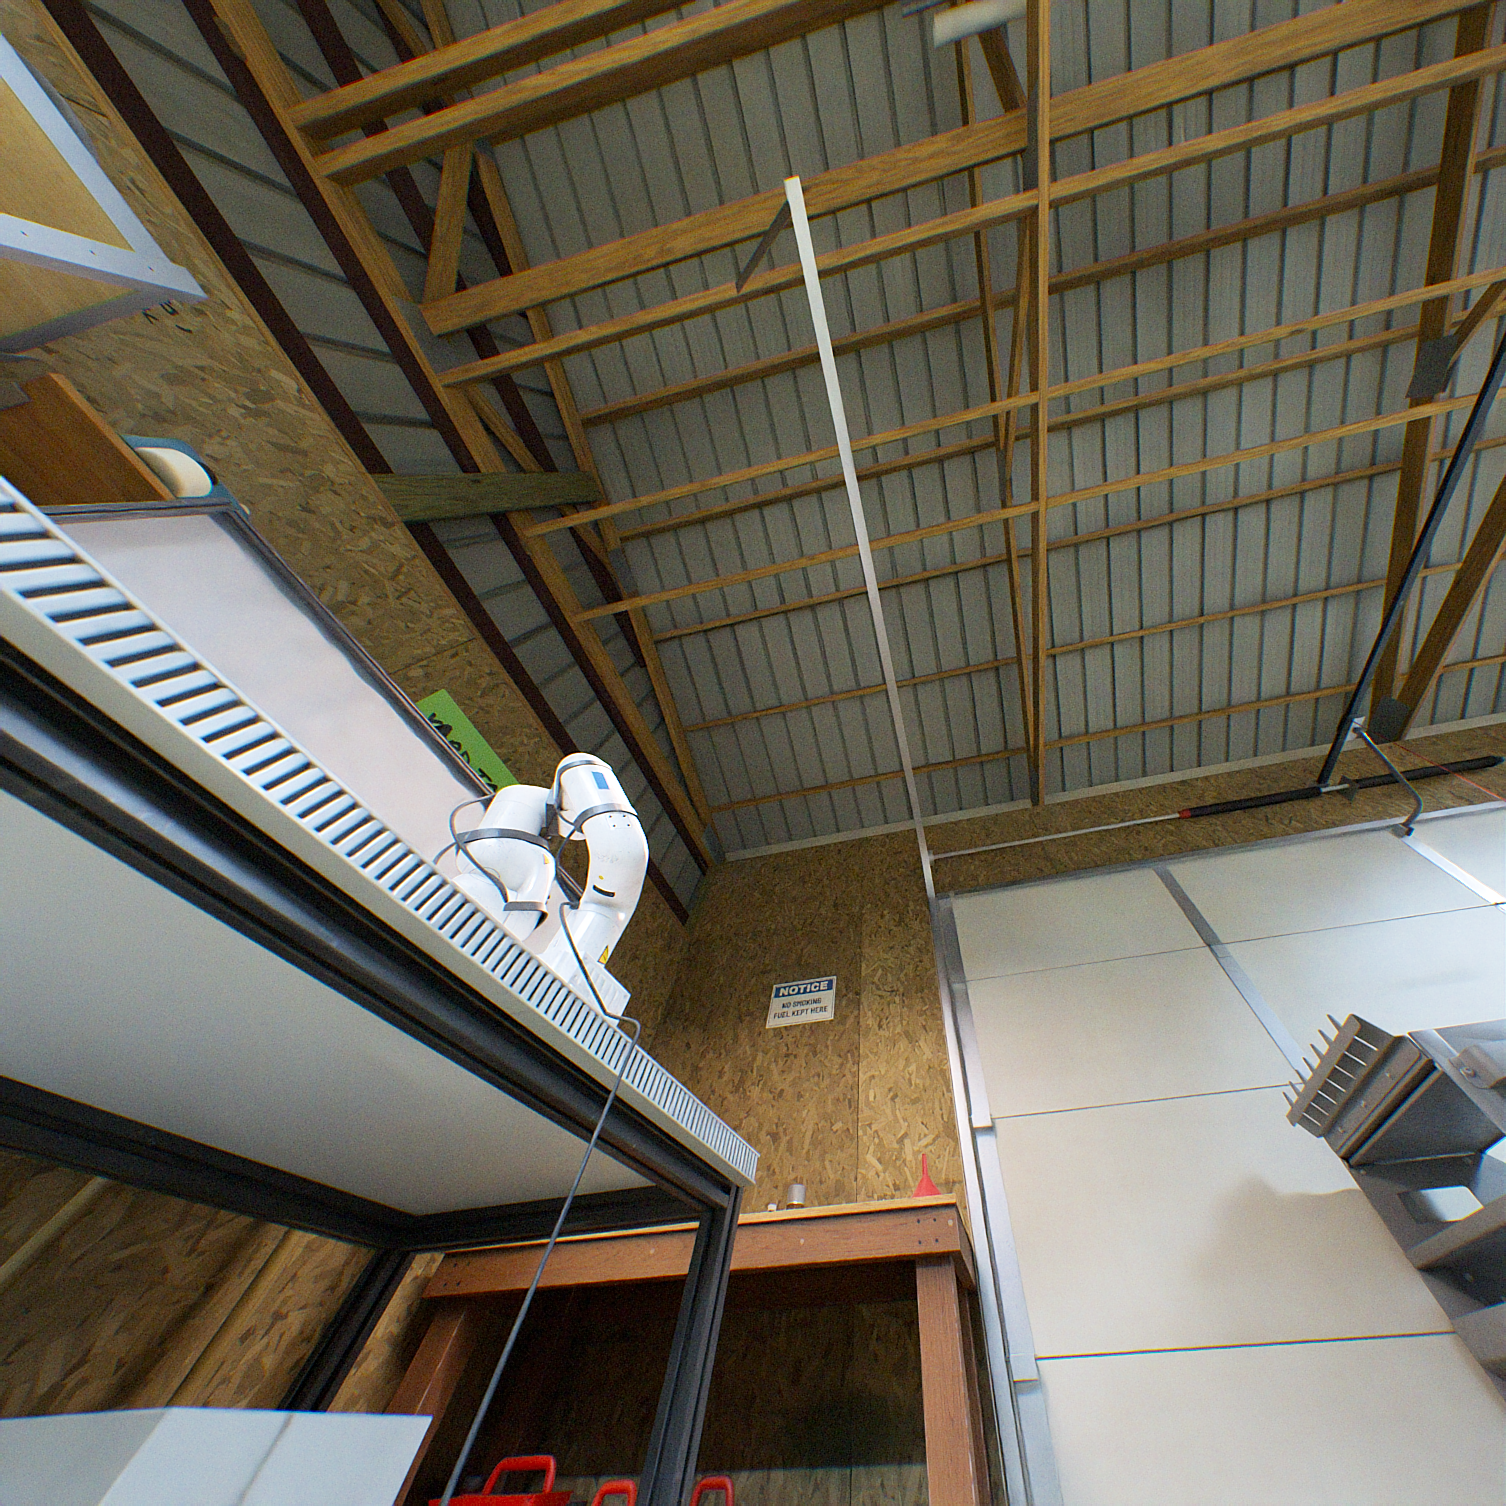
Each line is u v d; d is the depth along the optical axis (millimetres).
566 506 2627
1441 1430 1106
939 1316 1072
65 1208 781
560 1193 854
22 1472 308
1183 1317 1321
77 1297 838
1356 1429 1130
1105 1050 1910
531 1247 1311
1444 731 3297
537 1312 1536
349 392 1678
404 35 2113
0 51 697
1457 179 2350
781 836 3850
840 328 2780
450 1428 1337
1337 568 3083
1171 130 2468
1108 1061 1876
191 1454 319
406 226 2019
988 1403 1319
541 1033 504
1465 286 1874
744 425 2951
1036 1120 1767
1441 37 2326
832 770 3654
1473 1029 1081
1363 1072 1232
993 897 2665
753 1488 1287
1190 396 2822
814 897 3077
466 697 1770
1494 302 2296
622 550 3111
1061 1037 1986
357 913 387
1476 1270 1214
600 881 714
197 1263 968
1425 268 2600
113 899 393
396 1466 413
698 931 3048
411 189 2032
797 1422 1362
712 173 2588
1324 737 3435
